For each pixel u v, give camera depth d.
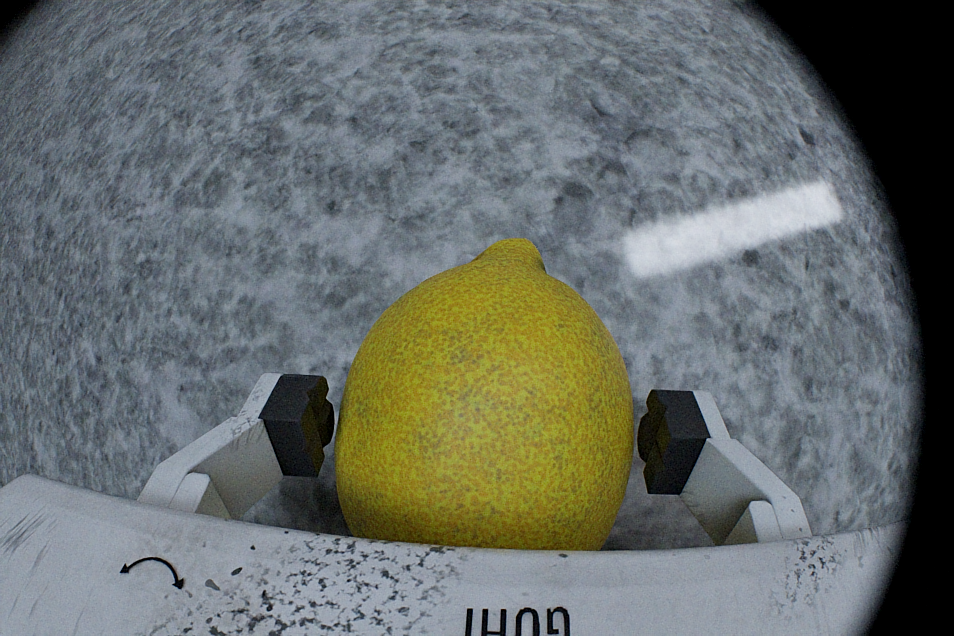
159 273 0.209
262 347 0.186
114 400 0.216
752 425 0.127
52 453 0.238
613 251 0.145
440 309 0.098
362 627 0.052
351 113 0.178
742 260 0.128
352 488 0.106
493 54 0.159
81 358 0.228
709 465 0.079
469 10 0.163
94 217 0.233
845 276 0.112
